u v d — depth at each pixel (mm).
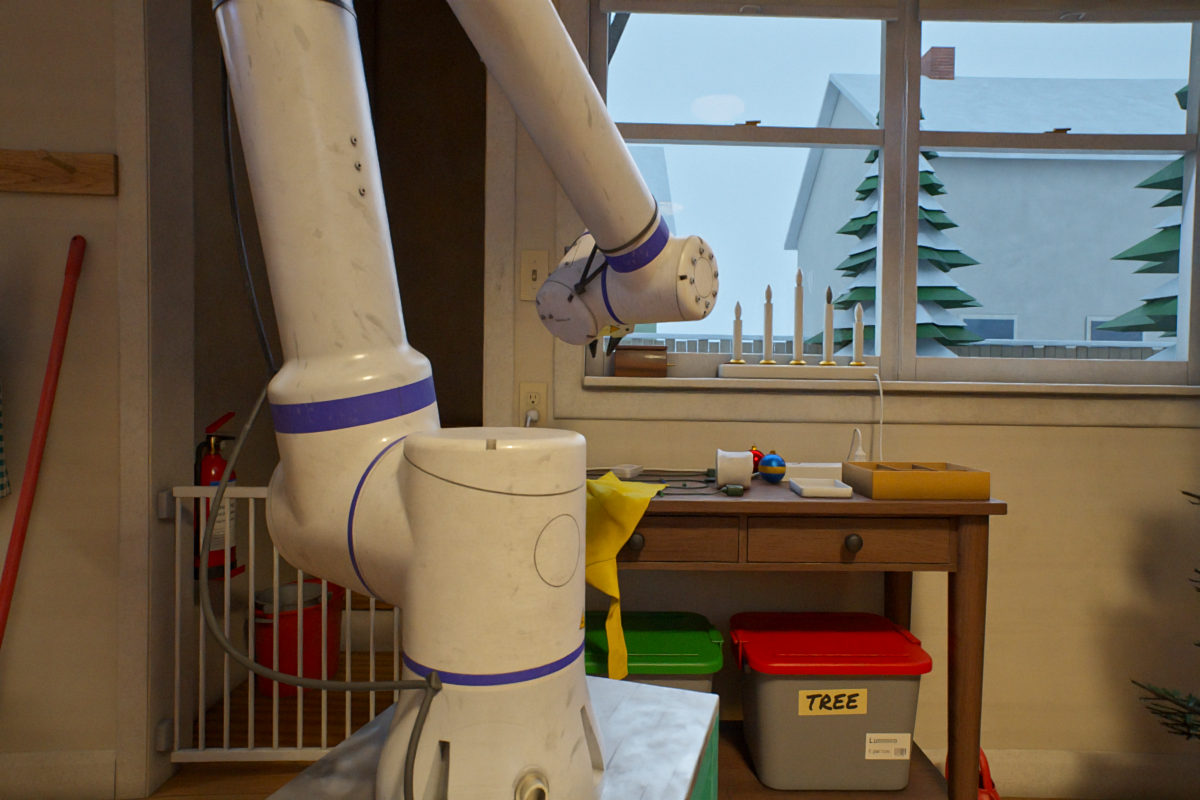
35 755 1611
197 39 1951
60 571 1607
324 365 603
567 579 536
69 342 1596
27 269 1590
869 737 1307
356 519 572
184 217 1717
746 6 1628
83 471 1603
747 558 1259
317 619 2165
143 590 1606
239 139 2165
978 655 1258
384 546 545
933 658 1657
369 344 619
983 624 1256
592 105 682
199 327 1969
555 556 524
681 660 1284
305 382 594
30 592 1606
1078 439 1653
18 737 1613
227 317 2109
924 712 1659
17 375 1595
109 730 1617
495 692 502
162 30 1635
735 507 1215
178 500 1644
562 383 1616
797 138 1694
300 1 562
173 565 1691
